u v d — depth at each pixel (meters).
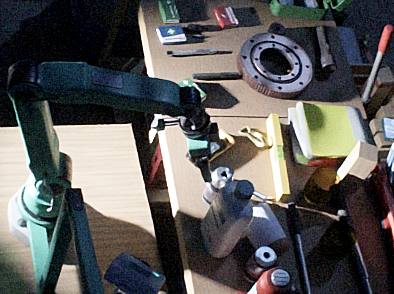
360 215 2.401
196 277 2.168
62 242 1.931
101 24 3.232
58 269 2.034
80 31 3.344
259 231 2.205
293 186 2.396
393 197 2.489
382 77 3.436
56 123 3.250
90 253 1.747
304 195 2.389
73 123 3.270
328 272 2.273
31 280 2.233
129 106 1.917
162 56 2.529
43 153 2.021
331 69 2.647
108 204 2.415
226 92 2.516
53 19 3.520
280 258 2.260
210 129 2.053
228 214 2.069
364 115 2.607
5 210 2.322
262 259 2.115
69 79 1.865
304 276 2.232
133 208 2.429
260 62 2.614
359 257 2.293
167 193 2.991
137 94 1.902
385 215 2.374
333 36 2.757
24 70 1.851
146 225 2.410
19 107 1.881
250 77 2.537
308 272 2.258
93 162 2.477
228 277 2.191
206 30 2.629
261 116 2.501
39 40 3.443
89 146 2.502
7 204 2.334
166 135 2.380
